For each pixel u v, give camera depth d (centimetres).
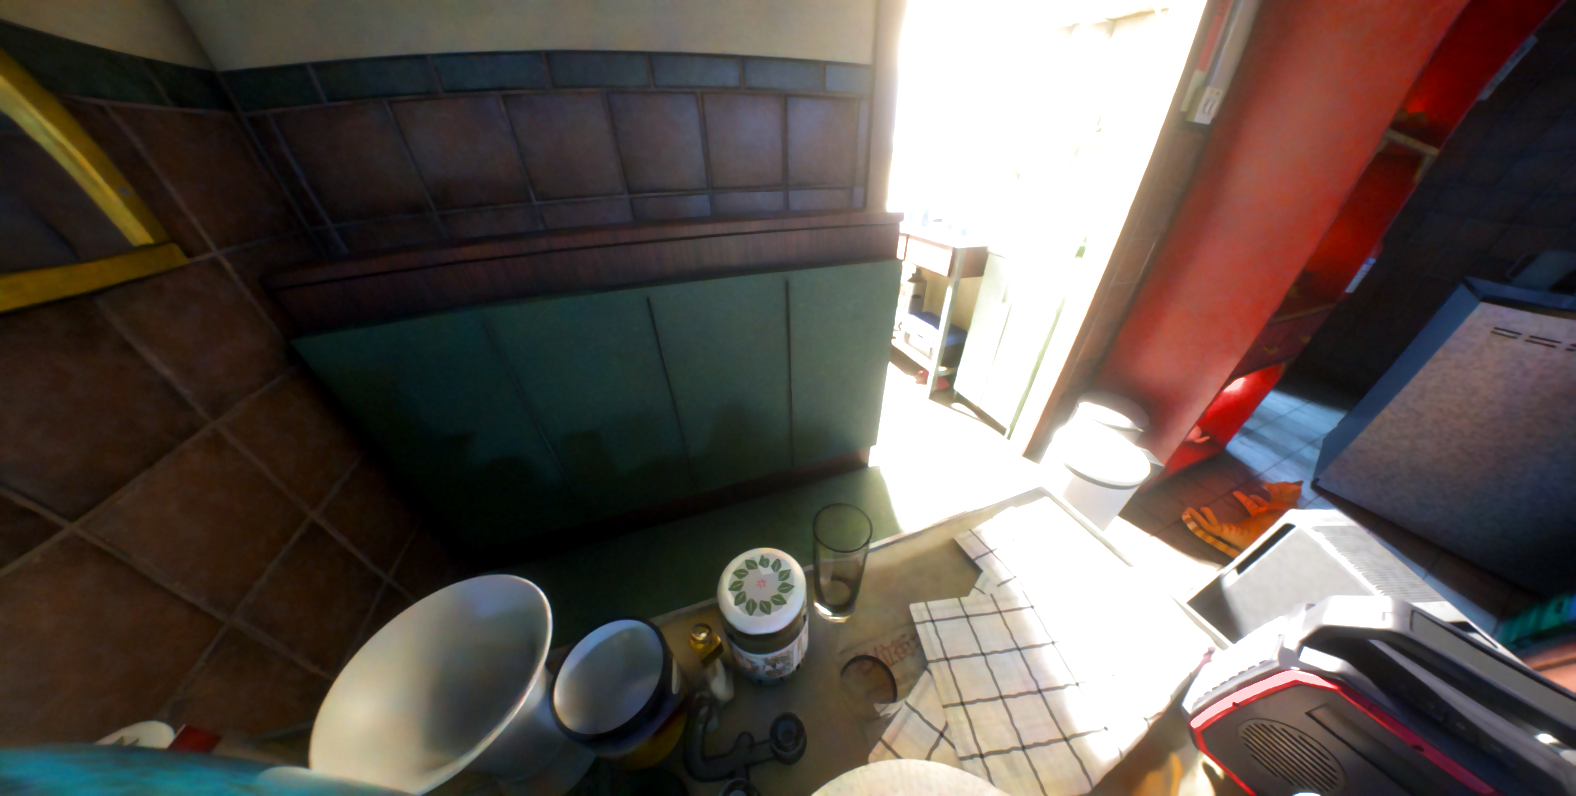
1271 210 94.2
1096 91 126.8
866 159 75.2
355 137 47.9
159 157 32.6
